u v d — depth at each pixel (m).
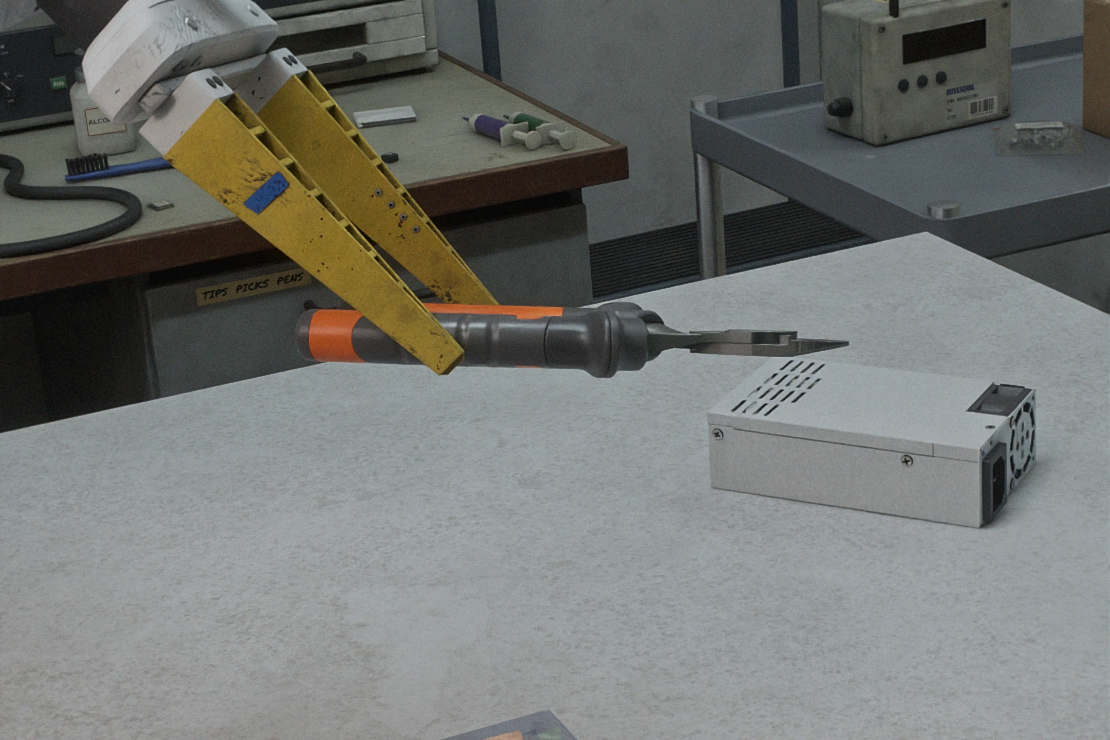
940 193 1.902
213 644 1.019
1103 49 1.993
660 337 0.804
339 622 1.030
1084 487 1.104
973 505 1.067
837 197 1.898
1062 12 2.605
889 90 2.029
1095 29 1.998
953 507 1.072
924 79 2.041
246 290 2.147
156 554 1.112
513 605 1.032
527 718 0.932
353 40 2.566
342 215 0.792
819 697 0.935
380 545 1.102
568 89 3.012
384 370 1.324
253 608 1.049
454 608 1.034
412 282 2.212
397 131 2.338
